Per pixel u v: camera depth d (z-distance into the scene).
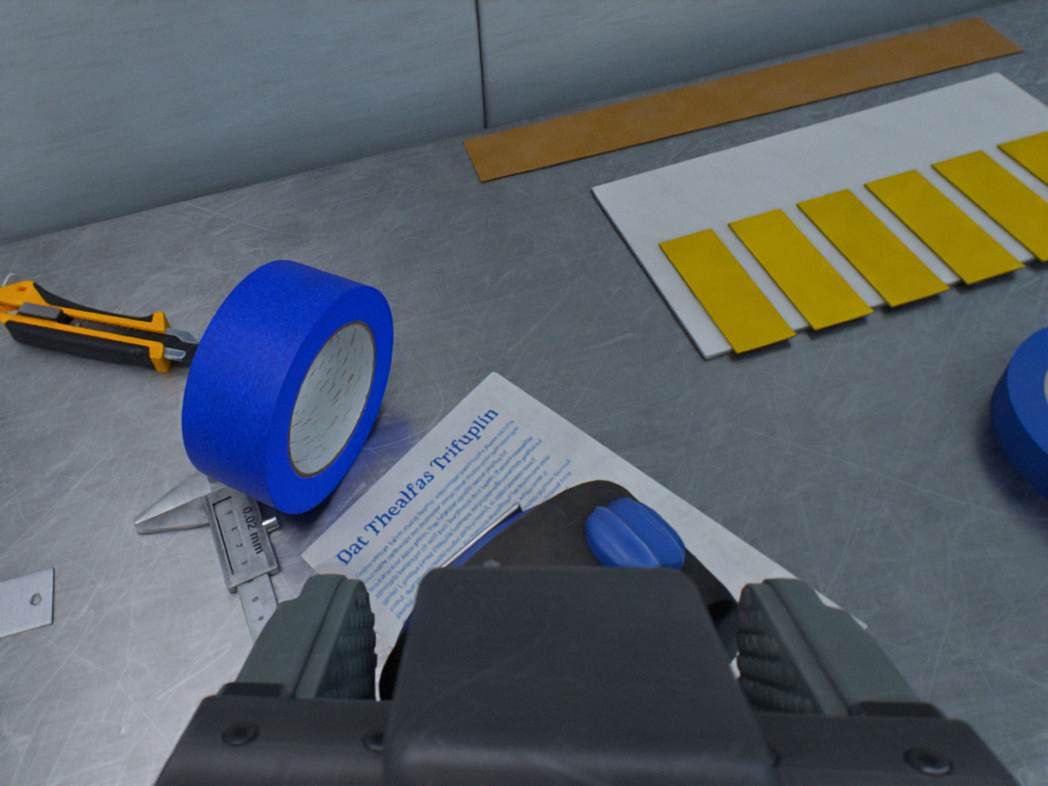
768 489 0.442
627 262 0.560
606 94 0.716
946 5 0.721
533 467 0.469
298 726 0.114
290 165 0.704
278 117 0.672
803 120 0.628
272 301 0.422
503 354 0.524
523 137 0.659
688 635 0.088
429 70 0.669
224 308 0.424
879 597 0.399
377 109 0.684
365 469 0.484
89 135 0.651
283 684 0.133
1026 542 0.406
